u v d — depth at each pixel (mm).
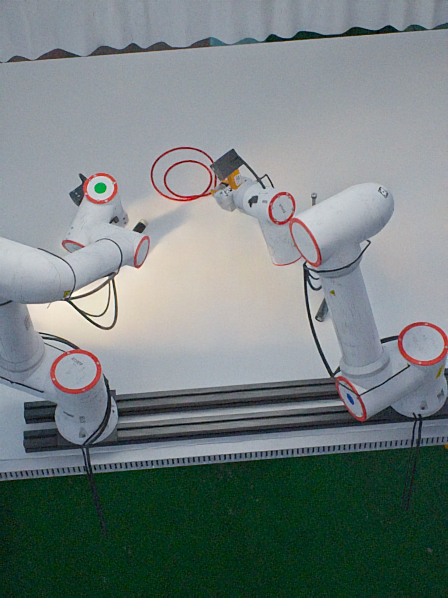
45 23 3935
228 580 4034
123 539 4117
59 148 3821
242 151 3795
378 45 4002
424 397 3216
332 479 4206
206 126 3850
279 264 3299
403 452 4250
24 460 3286
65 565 4076
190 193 3718
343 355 3067
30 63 4005
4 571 4071
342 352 3063
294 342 3444
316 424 3283
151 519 4150
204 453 3282
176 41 4005
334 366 3402
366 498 4167
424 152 3773
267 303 3512
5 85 3959
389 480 4198
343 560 4058
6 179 3765
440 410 3271
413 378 3111
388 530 4107
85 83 3954
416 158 3762
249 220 3661
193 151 3800
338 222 2863
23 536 4132
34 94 3937
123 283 3560
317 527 4119
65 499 4196
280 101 3893
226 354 3430
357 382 3068
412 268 3559
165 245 3624
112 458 3282
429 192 3696
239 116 3866
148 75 3964
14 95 3937
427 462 4229
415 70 3943
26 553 4101
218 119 3863
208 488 4202
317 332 3458
